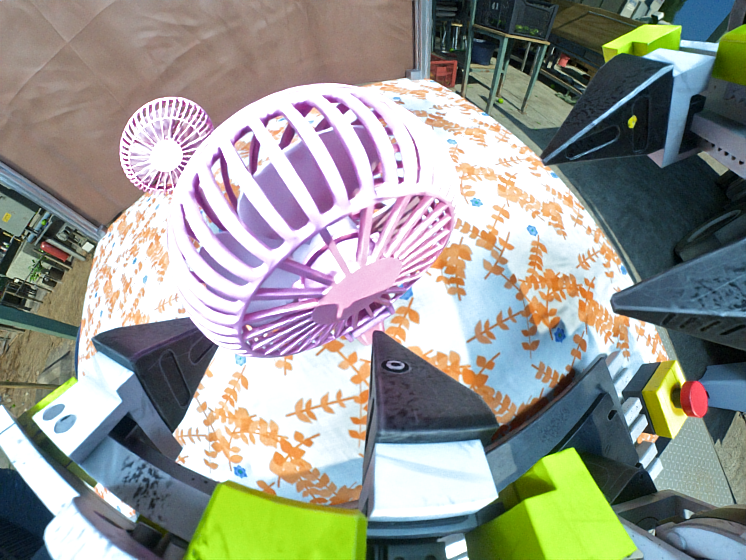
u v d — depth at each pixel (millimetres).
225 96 363
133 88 229
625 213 1012
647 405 109
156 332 57
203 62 272
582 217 251
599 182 1152
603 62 1038
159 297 288
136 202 432
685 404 72
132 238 368
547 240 245
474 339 215
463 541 102
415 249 72
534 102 1673
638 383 132
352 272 60
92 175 296
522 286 228
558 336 198
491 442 170
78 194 308
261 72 358
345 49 376
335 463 183
